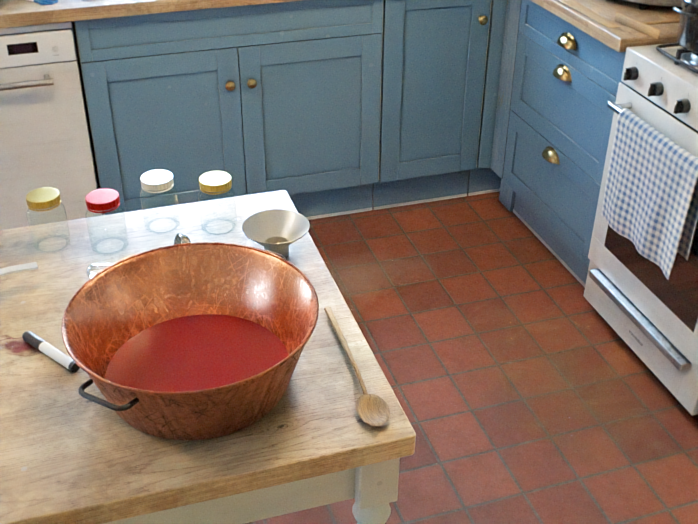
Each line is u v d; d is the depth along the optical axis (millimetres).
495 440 2326
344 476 1328
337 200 3313
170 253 1441
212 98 2888
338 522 2088
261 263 1432
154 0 2617
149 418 1207
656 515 2106
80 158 2836
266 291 1435
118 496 1166
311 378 1376
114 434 1266
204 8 2675
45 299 1552
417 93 3110
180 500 1195
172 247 1445
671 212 2159
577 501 2145
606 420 2391
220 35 2784
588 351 2649
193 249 1449
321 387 1358
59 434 1264
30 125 2728
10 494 1165
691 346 2278
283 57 2879
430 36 3008
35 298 1555
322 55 2917
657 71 2236
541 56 2847
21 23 2532
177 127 2904
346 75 2991
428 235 3224
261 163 3060
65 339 1235
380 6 2887
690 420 2391
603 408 2433
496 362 2603
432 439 2328
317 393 1346
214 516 1289
